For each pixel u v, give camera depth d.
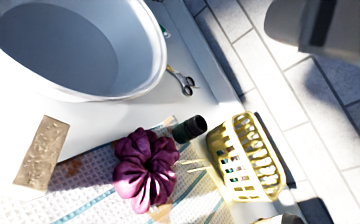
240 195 0.410
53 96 0.261
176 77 0.484
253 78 0.506
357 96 0.396
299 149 0.475
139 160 0.295
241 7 0.490
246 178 0.487
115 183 0.268
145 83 0.294
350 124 0.411
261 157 0.488
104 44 0.377
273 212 0.505
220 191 0.415
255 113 0.519
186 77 0.503
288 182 0.502
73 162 0.259
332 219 0.460
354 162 0.418
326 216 0.466
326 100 0.427
